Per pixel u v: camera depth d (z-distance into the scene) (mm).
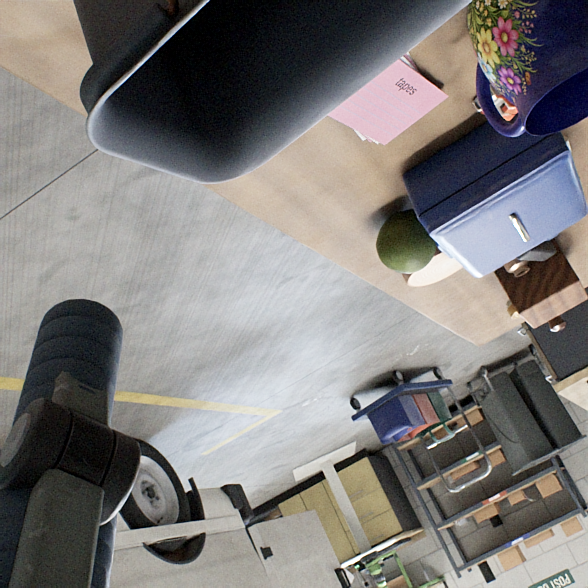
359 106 737
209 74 489
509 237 1001
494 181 872
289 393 5179
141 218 2587
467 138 895
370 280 1180
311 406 5731
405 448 8427
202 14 492
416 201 901
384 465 8473
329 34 452
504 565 7791
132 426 4397
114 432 136
